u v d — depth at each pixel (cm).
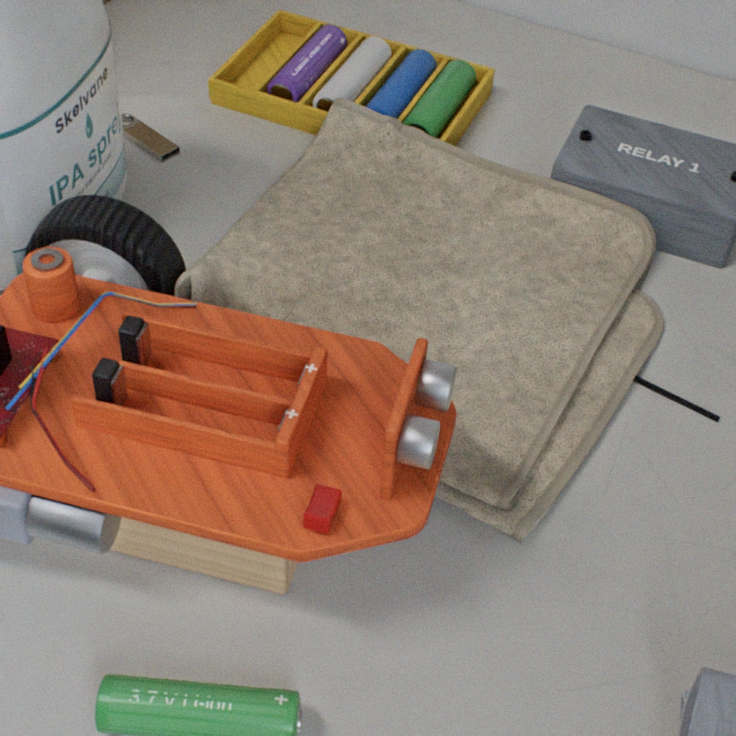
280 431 38.7
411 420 37.6
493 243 55.2
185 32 68.7
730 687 37.2
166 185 58.7
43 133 48.1
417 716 39.4
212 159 60.3
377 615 42.1
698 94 66.5
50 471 39.4
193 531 38.4
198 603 42.1
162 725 37.3
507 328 51.2
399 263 54.0
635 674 40.9
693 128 64.1
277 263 53.6
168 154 60.0
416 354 39.1
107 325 44.3
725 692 37.2
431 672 40.6
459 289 52.8
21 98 46.5
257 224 55.4
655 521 45.5
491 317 51.6
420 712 39.5
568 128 63.6
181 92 64.4
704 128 64.1
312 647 41.1
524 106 64.9
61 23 48.0
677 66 68.4
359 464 40.2
